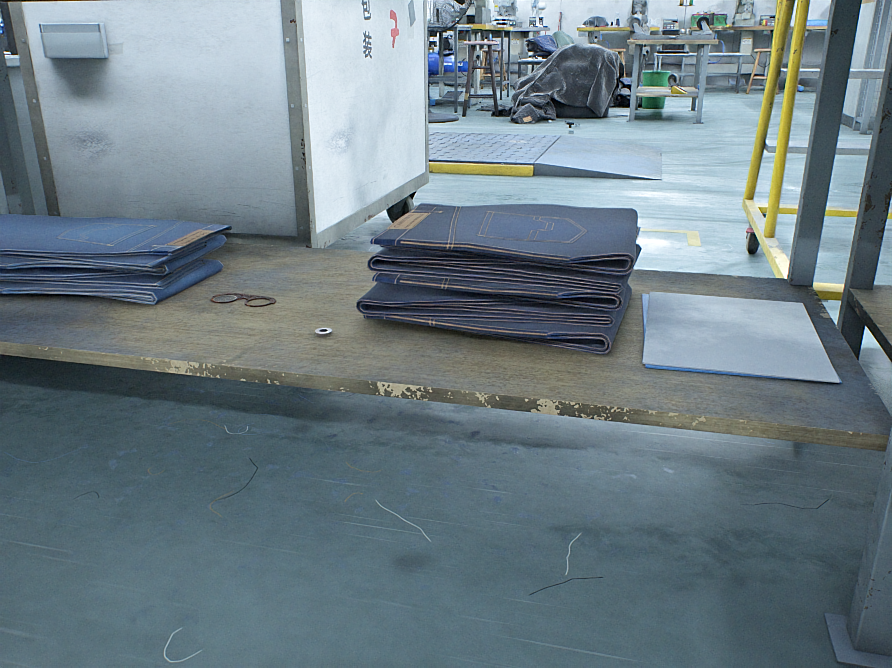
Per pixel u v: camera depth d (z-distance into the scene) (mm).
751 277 1467
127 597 964
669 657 868
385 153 2347
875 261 1375
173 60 1799
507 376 1043
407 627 913
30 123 2160
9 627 915
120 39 1814
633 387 1009
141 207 1958
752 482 1207
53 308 1312
